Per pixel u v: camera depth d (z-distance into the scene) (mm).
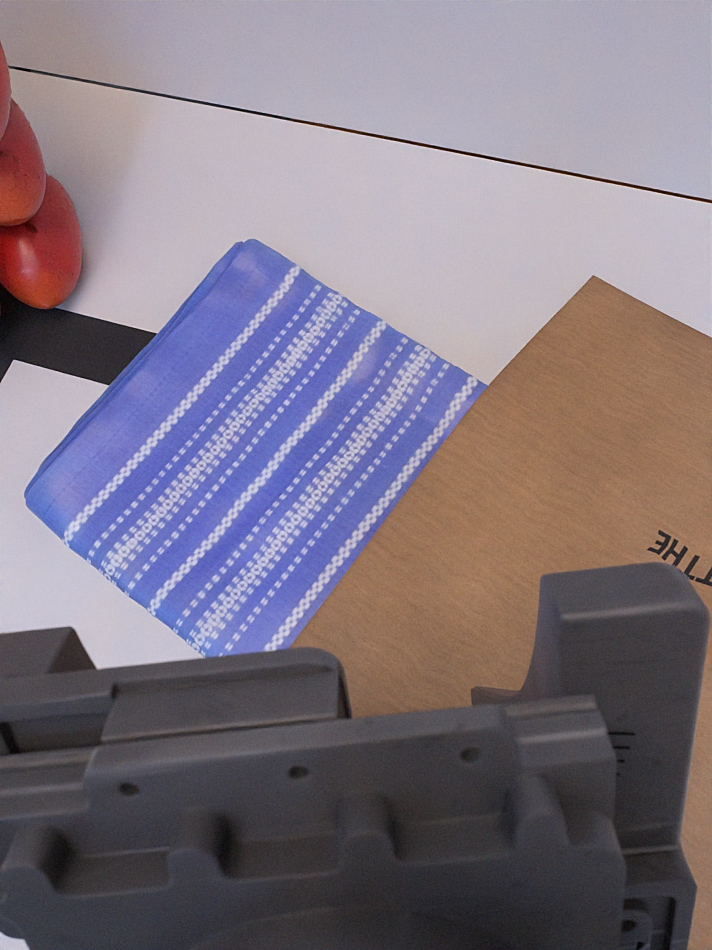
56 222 367
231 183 414
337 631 304
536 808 86
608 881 92
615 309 360
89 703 98
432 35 352
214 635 311
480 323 371
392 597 307
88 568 340
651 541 301
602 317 357
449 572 308
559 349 345
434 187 403
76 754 99
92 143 433
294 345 357
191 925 94
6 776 97
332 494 332
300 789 90
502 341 366
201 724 93
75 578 339
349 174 411
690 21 308
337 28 364
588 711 95
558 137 382
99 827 93
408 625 303
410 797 92
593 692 109
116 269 399
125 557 326
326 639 304
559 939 97
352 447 340
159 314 387
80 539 331
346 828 87
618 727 112
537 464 319
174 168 421
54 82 453
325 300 358
